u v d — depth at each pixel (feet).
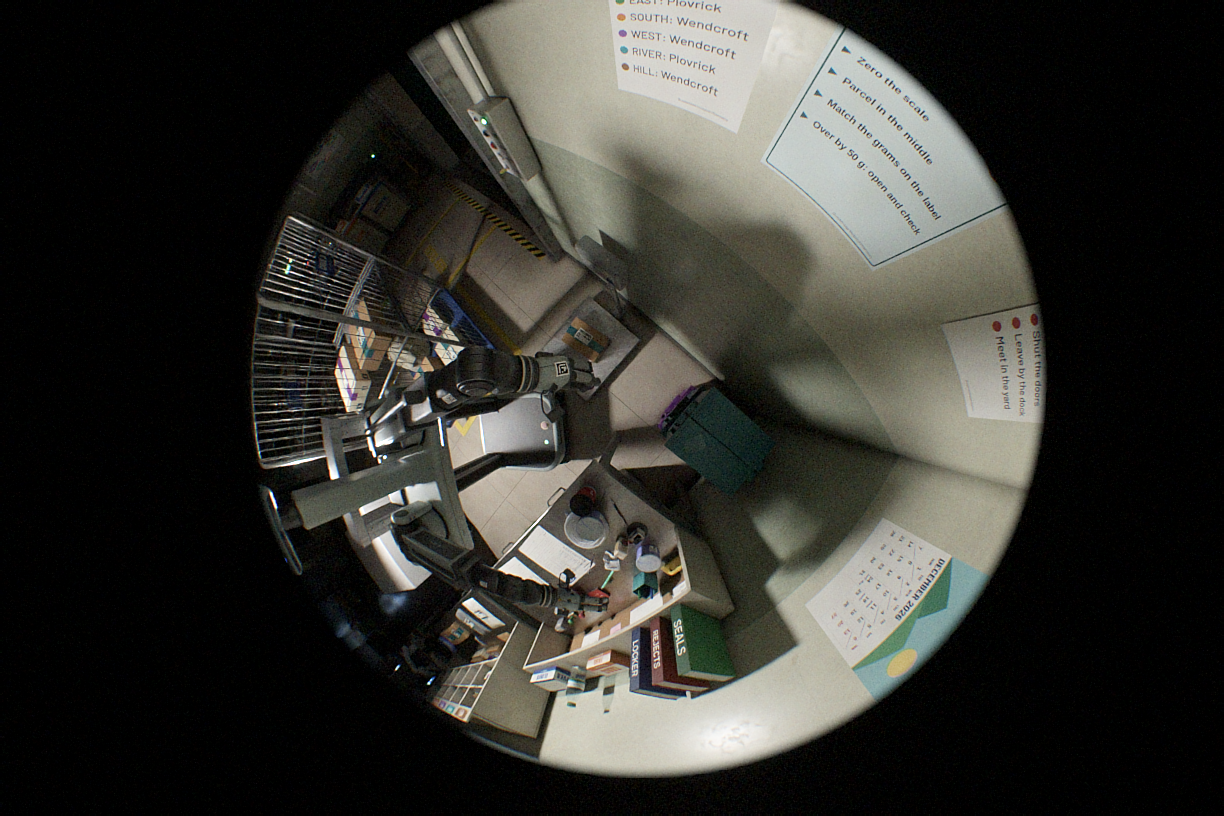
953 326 0.481
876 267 0.729
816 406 2.420
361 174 3.119
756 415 5.109
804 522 2.074
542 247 5.579
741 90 0.464
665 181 1.324
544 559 2.957
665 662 1.130
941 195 0.217
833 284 1.055
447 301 4.922
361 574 5.244
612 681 1.548
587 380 1.488
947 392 0.677
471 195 5.636
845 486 1.922
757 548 2.344
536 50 0.459
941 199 0.228
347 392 2.095
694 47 0.334
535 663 1.912
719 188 1.097
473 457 5.473
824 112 0.346
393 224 5.128
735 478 3.246
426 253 5.592
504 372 1.124
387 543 2.520
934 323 0.591
